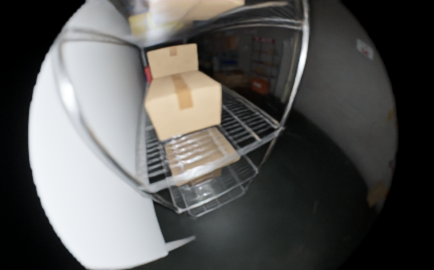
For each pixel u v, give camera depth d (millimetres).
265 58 2907
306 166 1409
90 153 165
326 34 840
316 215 818
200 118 405
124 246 114
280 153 1642
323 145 1684
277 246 688
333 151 1534
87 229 52
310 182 1201
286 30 1718
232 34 3554
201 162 757
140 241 184
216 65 4761
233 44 3620
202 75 448
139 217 267
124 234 147
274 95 3264
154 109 310
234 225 963
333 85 1386
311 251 452
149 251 181
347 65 800
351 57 586
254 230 893
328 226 607
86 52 117
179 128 396
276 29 1950
